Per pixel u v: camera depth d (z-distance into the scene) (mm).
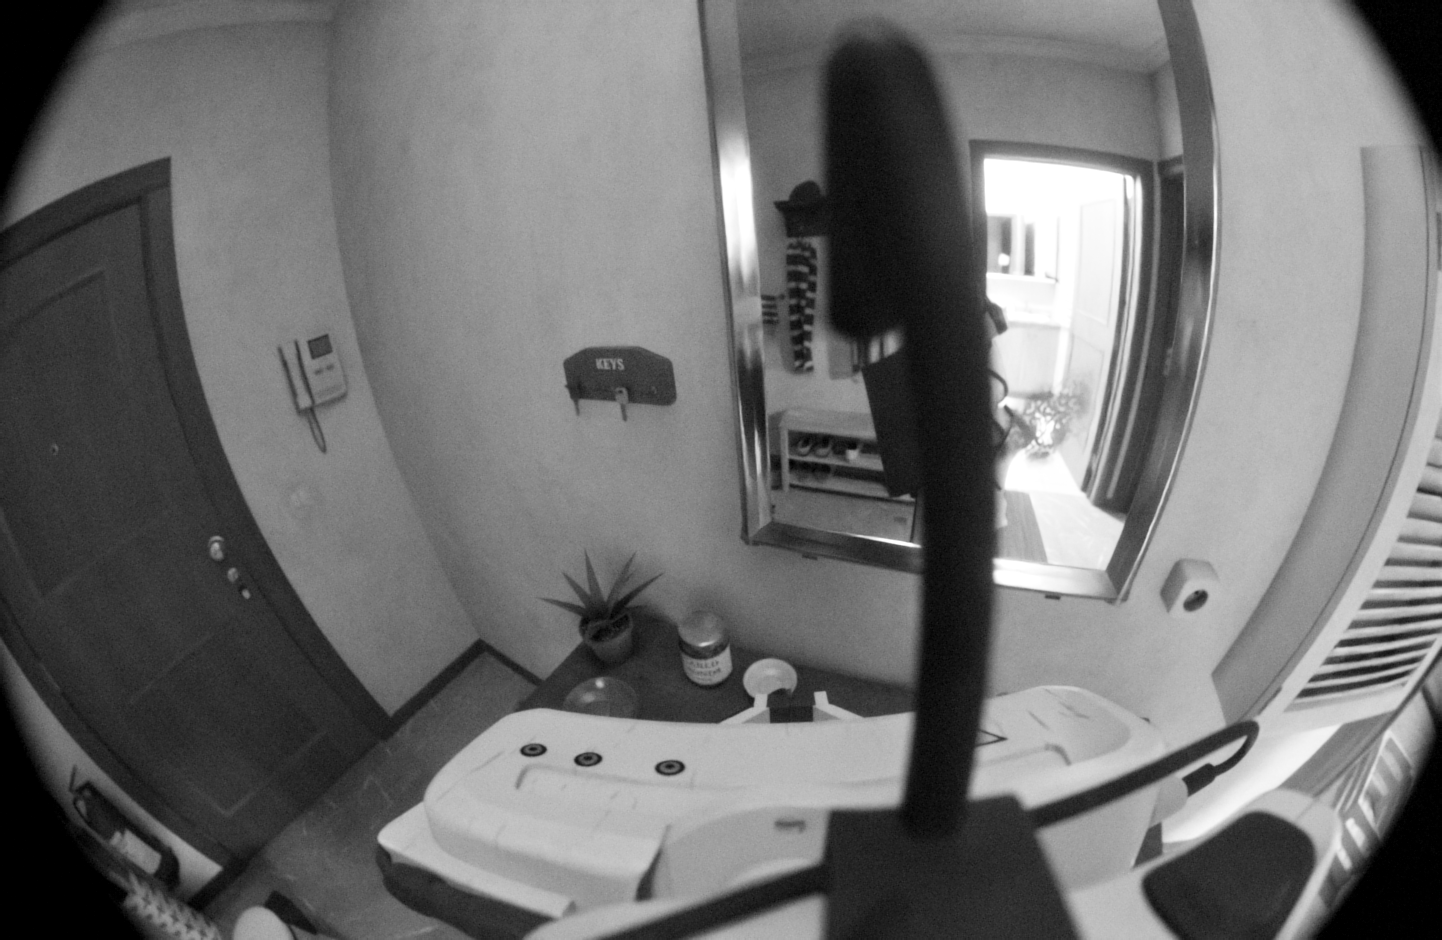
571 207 561
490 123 556
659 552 782
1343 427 173
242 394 774
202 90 351
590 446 746
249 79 478
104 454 354
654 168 486
